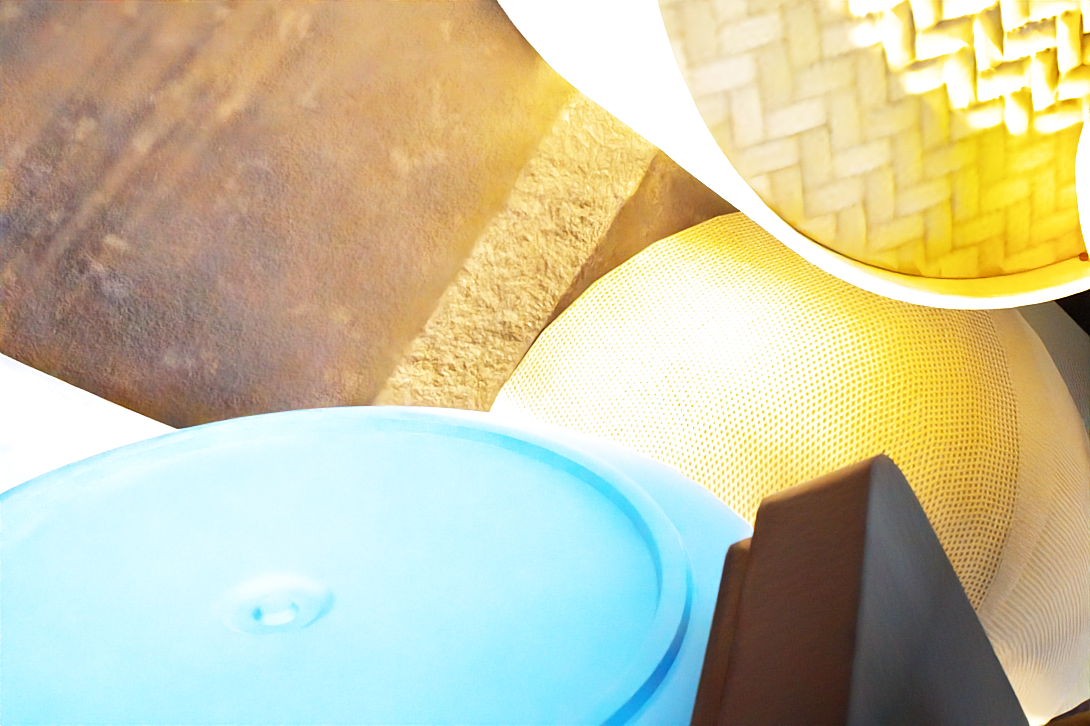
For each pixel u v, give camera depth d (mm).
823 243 363
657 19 322
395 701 73
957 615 69
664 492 86
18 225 424
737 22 334
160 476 96
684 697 70
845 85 344
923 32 340
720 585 68
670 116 342
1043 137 360
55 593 86
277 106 426
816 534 65
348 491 91
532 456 91
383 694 74
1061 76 353
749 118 344
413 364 465
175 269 438
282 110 427
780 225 348
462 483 90
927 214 364
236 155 429
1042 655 429
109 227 430
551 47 407
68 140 418
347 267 449
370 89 429
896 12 337
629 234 463
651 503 83
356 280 451
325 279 449
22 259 428
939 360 416
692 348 436
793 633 60
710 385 427
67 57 409
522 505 87
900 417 410
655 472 88
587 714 69
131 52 412
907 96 347
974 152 357
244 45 417
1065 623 430
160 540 89
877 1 335
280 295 448
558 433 94
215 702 75
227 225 436
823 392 413
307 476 93
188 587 84
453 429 94
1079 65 352
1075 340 504
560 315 468
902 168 356
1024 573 416
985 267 375
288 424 98
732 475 417
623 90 365
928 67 344
